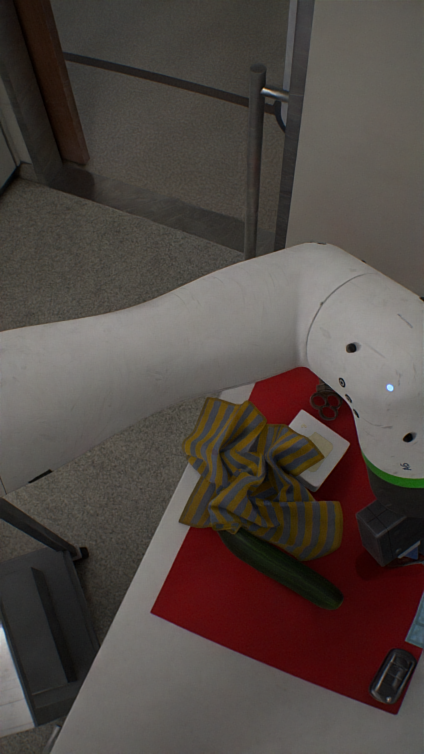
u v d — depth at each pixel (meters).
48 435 0.467
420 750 0.783
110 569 1.784
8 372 0.455
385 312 0.490
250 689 0.824
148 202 2.229
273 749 0.793
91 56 2.533
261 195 2.230
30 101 1.940
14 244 2.187
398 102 0.581
